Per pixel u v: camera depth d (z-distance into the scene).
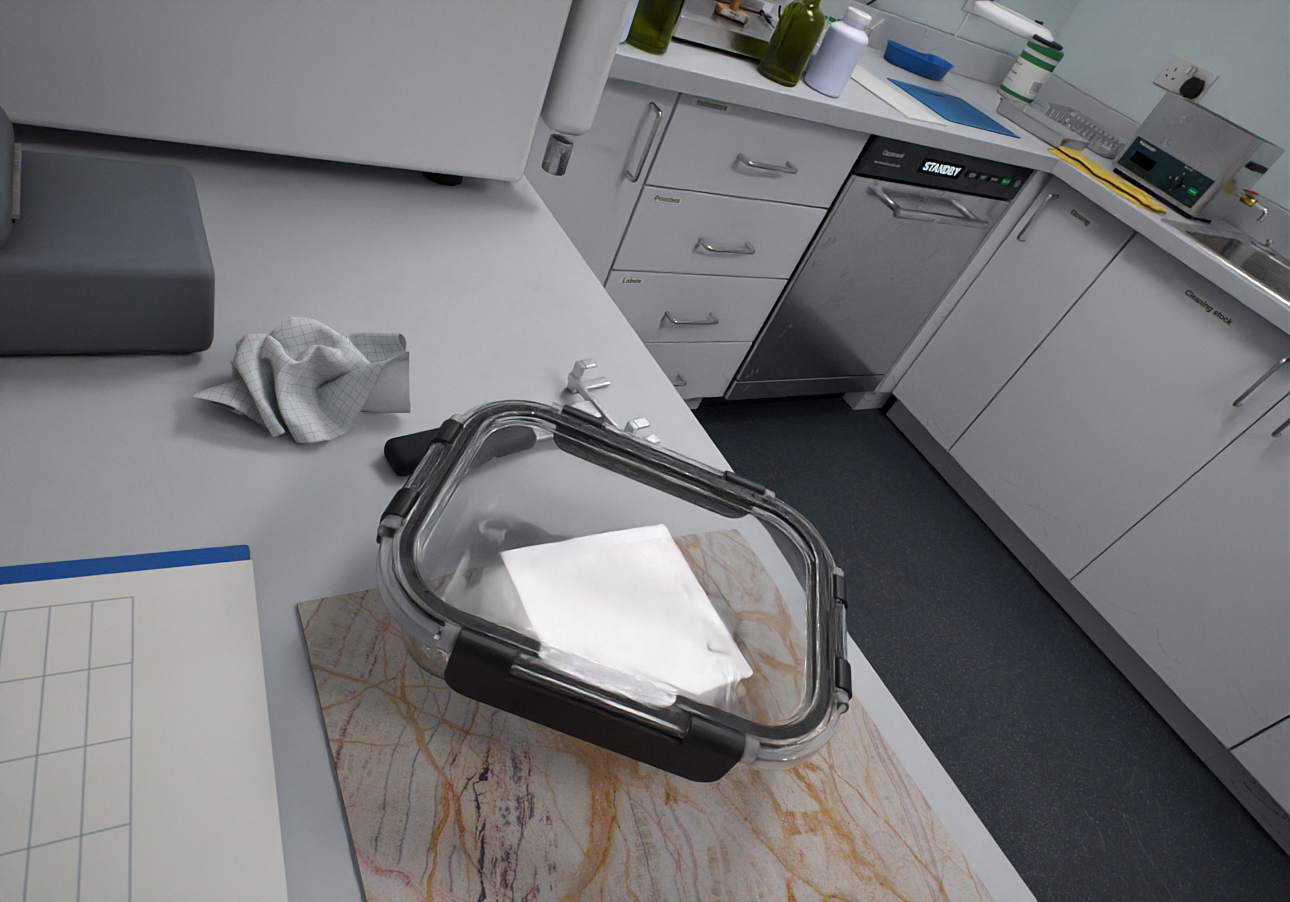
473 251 0.611
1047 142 2.000
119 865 0.251
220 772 0.280
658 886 0.306
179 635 0.310
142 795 0.267
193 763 0.279
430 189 0.660
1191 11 2.178
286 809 0.282
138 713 0.285
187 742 0.283
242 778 0.281
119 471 0.359
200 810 0.269
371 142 0.589
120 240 0.382
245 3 0.489
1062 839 1.521
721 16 1.443
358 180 0.628
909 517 2.138
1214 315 1.699
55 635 0.294
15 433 0.354
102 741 0.274
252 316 0.467
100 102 0.492
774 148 1.515
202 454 0.382
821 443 2.254
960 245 2.026
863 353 2.198
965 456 2.223
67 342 0.383
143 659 0.299
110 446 0.367
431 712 0.325
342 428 0.426
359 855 0.278
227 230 0.519
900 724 0.414
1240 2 2.084
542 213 0.702
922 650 1.771
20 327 0.367
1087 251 1.908
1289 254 2.013
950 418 2.254
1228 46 2.113
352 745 0.304
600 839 0.312
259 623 0.329
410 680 0.332
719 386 2.019
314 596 0.348
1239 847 1.673
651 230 1.524
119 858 0.252
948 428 2.262
